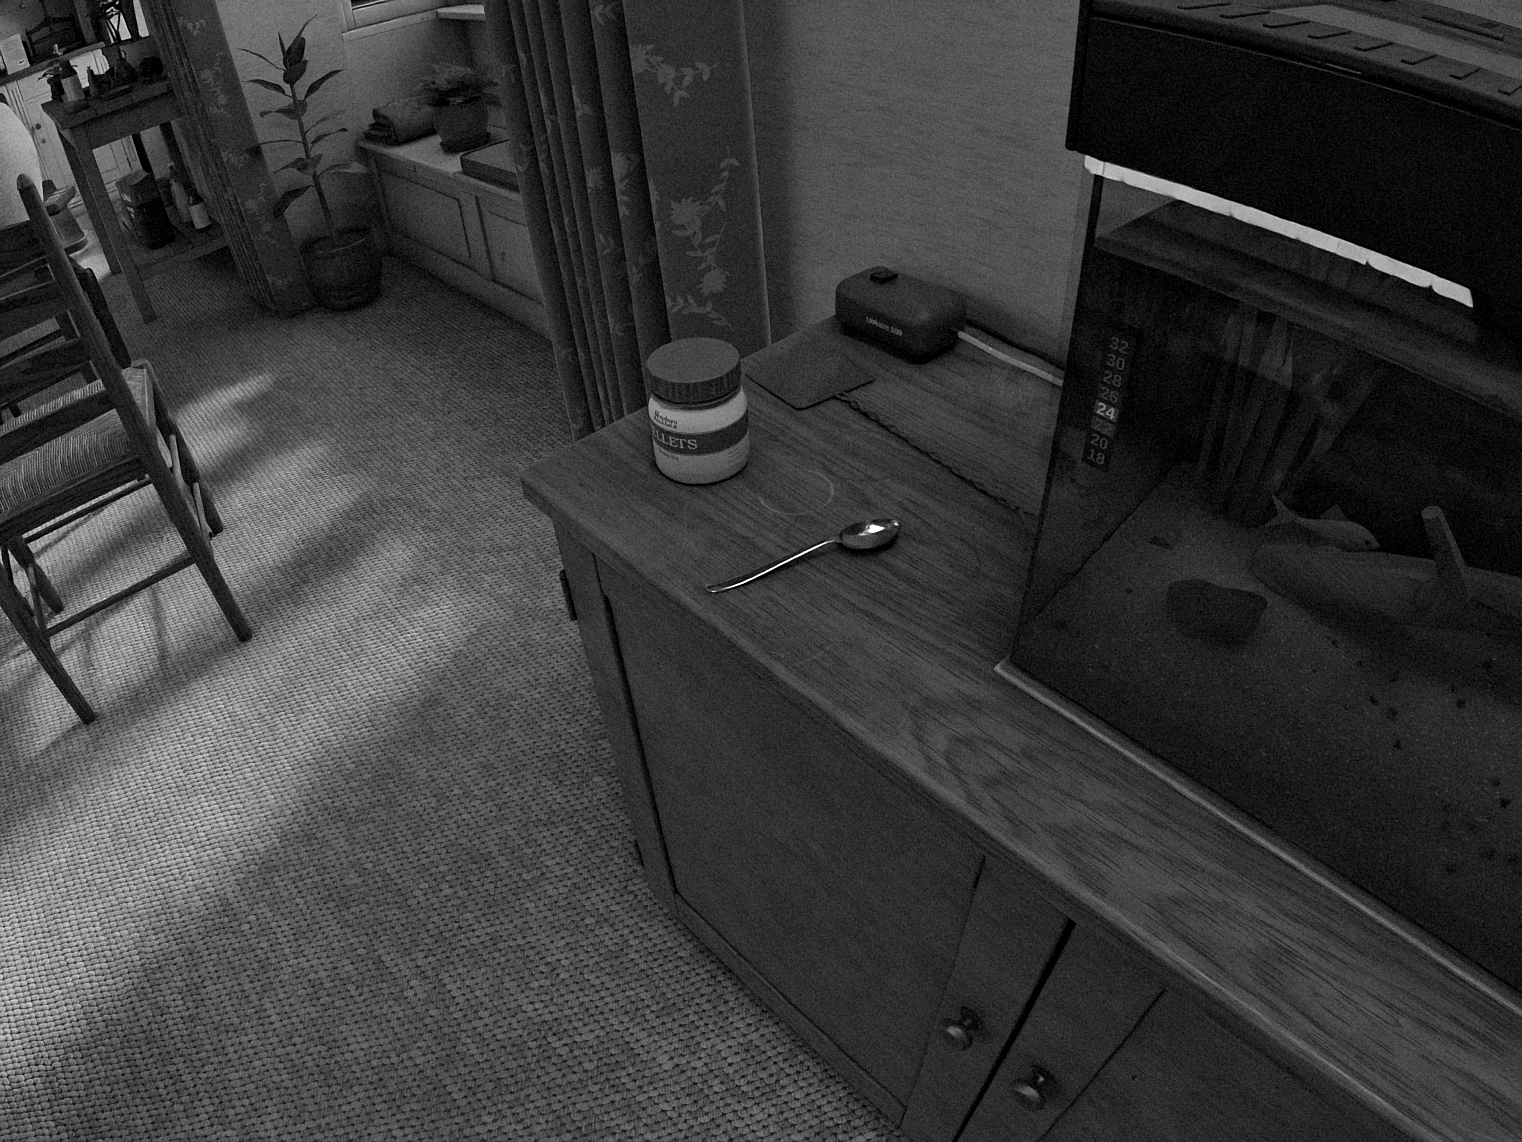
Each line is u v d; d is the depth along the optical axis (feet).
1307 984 1.234
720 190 3.059
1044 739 1.632
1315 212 0.888
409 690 5.080
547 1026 3.621
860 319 2.685
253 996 3.681
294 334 8.714
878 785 1.817
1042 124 2.343
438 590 5.705
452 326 8.523
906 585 1.951
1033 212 2.522
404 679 5.145
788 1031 3.585
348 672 5.198
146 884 4.102
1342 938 1.282
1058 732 1.641
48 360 3.838
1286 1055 1.182
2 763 4.674
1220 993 1.248
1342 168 0.839
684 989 3.743
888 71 2.619
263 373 8.125
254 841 4.318
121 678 5.201
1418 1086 1.083
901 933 2.149
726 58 2.781
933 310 2.539
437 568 5.865
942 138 2.615
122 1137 3.125
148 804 4.479
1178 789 1.519
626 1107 3.357
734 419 2.151
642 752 2.923
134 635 5.494
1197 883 1.388
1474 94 0.691
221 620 5.574
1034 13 2.170
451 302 8.948
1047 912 1.578
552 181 3.590
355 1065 3.464
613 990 3.745
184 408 7.754
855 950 2.437
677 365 2.106
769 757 2.194
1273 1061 1.211
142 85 8.448
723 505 2.182
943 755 1.619
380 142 8.935
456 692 5.060
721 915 3.256
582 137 3.112
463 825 4.398
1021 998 1.817
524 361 7.885
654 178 2.960
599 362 4.087
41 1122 3.120
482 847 4.302
